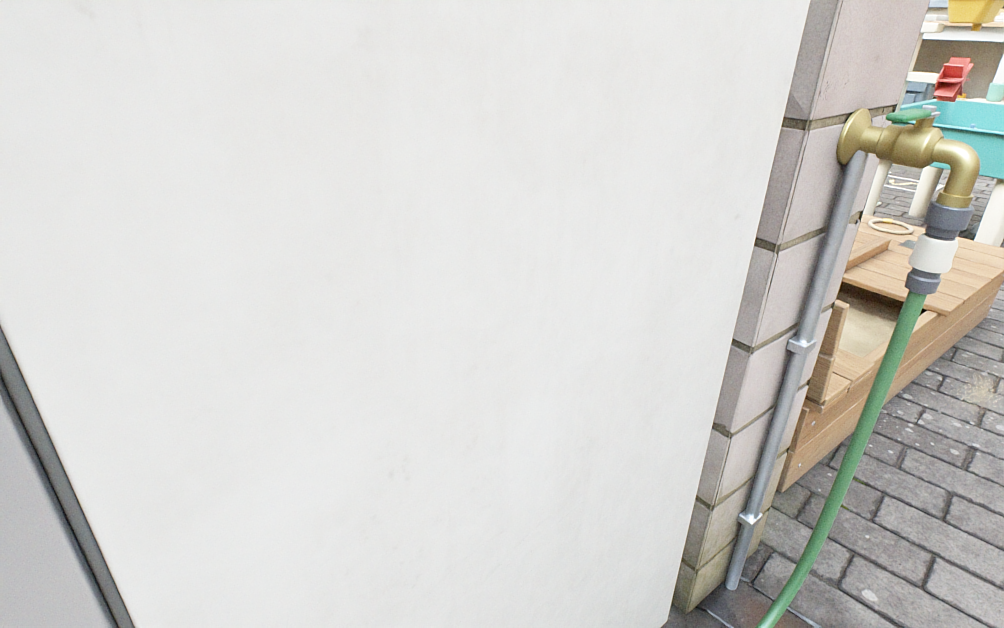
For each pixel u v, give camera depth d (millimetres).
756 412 721
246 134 237
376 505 366
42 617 262
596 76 345
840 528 1003
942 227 536
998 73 2975
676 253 471
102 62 200
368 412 333
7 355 225
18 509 239
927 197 2528
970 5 1769
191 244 240
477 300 353
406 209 298
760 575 917
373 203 285
